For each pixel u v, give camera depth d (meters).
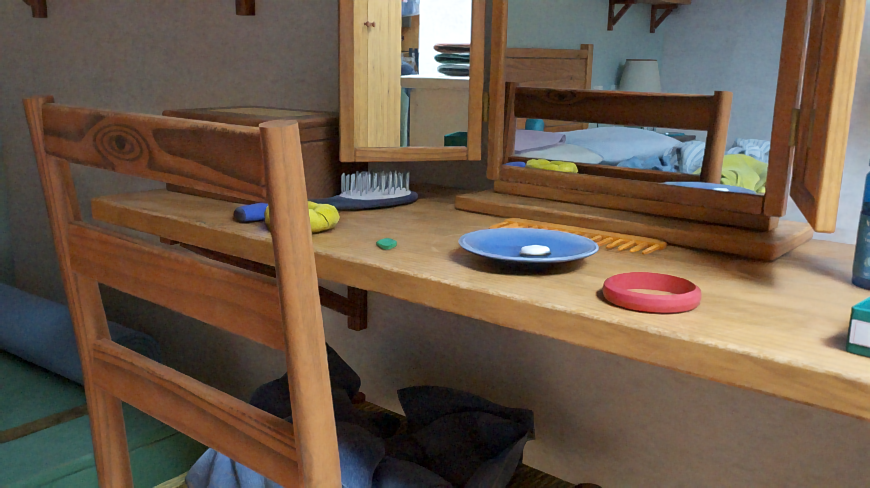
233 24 1.284
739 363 0.496
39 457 1.051
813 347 0.498
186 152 0.606
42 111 0.744
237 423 0.670
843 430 0.814
